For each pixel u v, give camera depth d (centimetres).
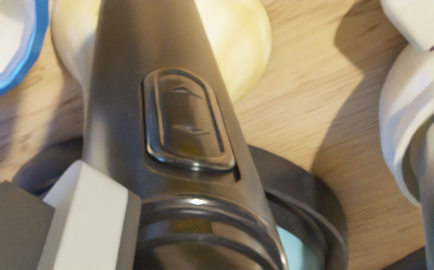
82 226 5.1
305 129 27.3
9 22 12.6
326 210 30.3
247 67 22.2
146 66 9.7
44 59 24.2
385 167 29.5
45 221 5.4
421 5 18.6
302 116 26.5
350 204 32.7
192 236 6.3
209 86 9.5
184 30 11.6
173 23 11.7
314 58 23.4
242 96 24.3
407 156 23.5
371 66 23.6
